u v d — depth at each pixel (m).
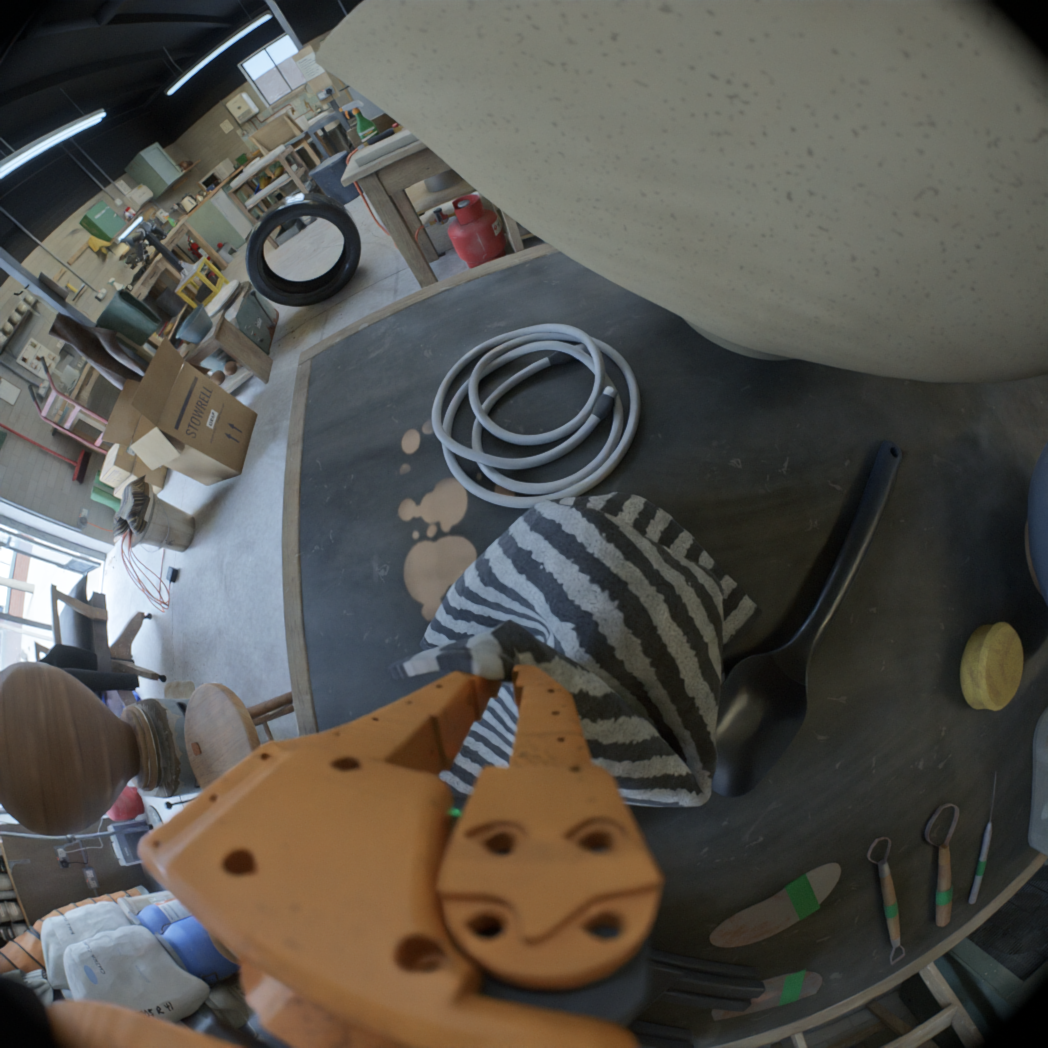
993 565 0.156
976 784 0.104
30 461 1.194
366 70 0.057
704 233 0.080
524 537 0.201
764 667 0.199
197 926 0.568
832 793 0.159
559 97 0.051
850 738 0.169
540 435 0.292
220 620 1.326
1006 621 0.137
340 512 0.329
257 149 2.934
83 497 1.675
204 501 1.610
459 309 0.378
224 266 3.105
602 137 0.060
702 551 0.227
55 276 1.165
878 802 0.142
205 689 0.675
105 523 1.861
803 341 0.112
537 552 0.186
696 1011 0.107
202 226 2.807
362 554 0.309
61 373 1.443
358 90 0.083
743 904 0.146
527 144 0.075
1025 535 0.144
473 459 0.292
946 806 0.110
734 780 0.171
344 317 1.739
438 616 0.249
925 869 0.095
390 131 0.953
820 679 0.191
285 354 1.799
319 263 2.144
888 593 0.191
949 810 0.109
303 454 0.369
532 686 0.087
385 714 0.074
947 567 0.176
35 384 1.189
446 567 0.285
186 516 1.529
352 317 1.714
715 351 0.286
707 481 0.255
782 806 0.169
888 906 0.092
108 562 1.906
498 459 0.288
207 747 0.625
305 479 0.356
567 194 0.094
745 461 0.252
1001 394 0.181
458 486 0.303
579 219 0.108
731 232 0.073
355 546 0.313
